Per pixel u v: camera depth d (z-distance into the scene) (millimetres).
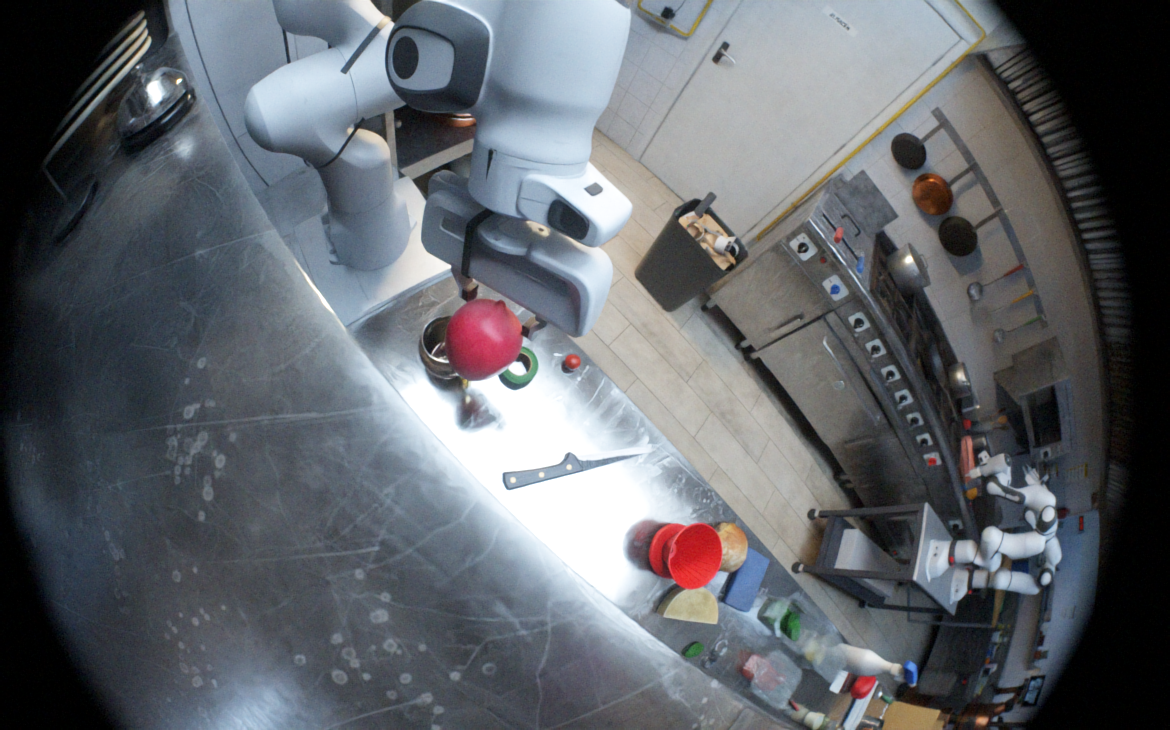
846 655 619
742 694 568
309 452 124
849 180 1248
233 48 267
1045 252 623
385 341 569
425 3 140
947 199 956
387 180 448
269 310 132
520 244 282
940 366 1218
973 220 933
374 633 111
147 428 95
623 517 611
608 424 651
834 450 1807
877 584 1517
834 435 1718
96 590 53
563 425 625
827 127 1265
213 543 97
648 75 1701
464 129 1115
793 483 1874
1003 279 929
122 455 85
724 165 1858
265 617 97
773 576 671
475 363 360
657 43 1495
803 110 1290
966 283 1143
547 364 648
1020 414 1085
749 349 2035
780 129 1458
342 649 105
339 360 138
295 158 612
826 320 1391
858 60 887
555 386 641
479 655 121
